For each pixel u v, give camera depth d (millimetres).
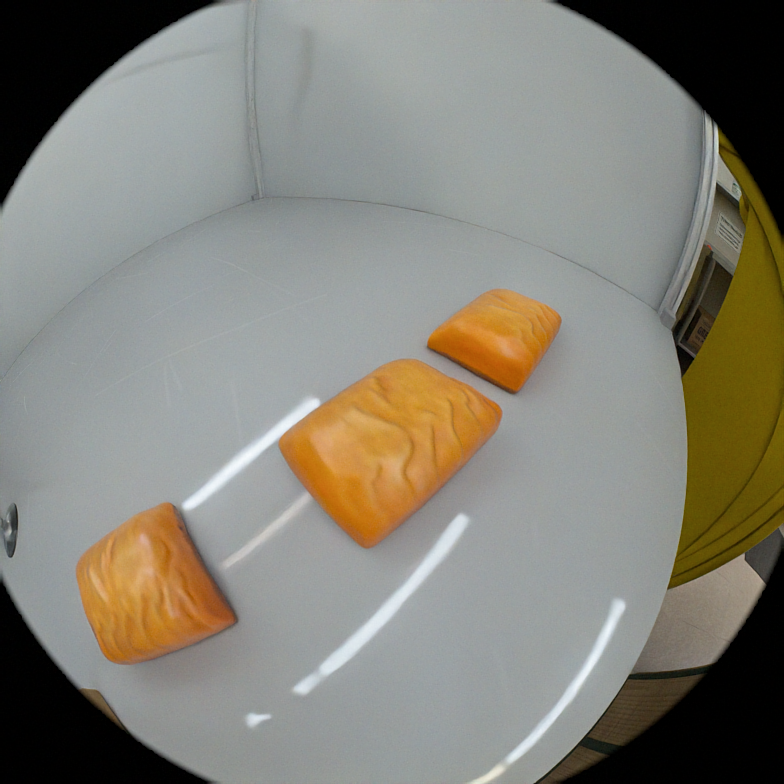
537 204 284
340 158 434
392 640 72
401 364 124
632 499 98
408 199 415
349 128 370
